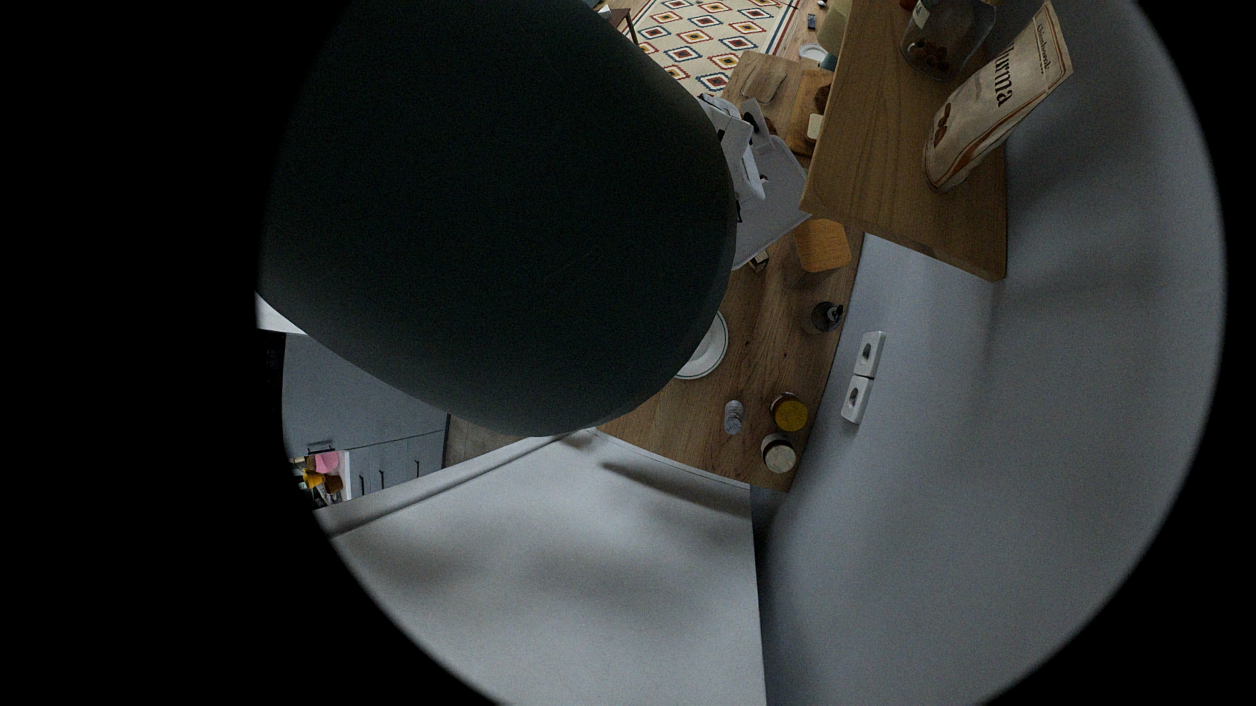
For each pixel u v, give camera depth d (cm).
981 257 25.9
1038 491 13.7
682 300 8.9
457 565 22.7
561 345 6.3
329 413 62.1
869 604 23.6
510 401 6.4
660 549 48.9
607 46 5.6
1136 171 10.9
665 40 210.2
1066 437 13.4
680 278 8.6
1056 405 15.4
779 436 69.6
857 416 49.7
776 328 79.3
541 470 59.2
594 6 224.8
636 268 7.1
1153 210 9.6
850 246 83.3
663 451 73.3
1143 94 9.1
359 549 13.0
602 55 5.4
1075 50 15.5
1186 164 6.6
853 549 33.3
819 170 27.2
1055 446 14.1
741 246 58.1
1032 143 23.5
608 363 7.7
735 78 93.8
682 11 218.4
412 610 11.9
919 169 27.5
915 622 16.5
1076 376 14.4
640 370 8.8
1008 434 19.2
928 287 42.1
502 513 38.8
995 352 24.5
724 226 10.2
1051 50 11.3
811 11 156.1
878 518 32.0
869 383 50.8
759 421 75.0
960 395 27.7
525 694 10.6
